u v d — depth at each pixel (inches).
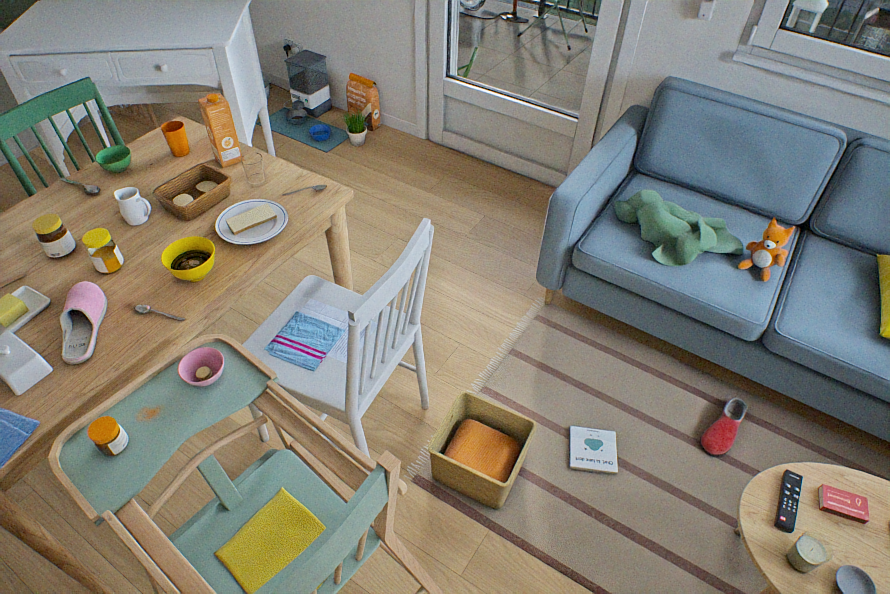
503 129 122.13
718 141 87.09
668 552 71.21
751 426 83.66
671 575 69.32
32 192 80.28
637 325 88.62
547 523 73.65
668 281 80.50
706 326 81.75
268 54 147.66
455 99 124.29
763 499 58.68
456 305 99.52
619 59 98.87
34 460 50.36
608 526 73.45
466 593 67.99
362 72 133.81
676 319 83.74
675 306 80.96
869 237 82.15
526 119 116.31
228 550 49.27
